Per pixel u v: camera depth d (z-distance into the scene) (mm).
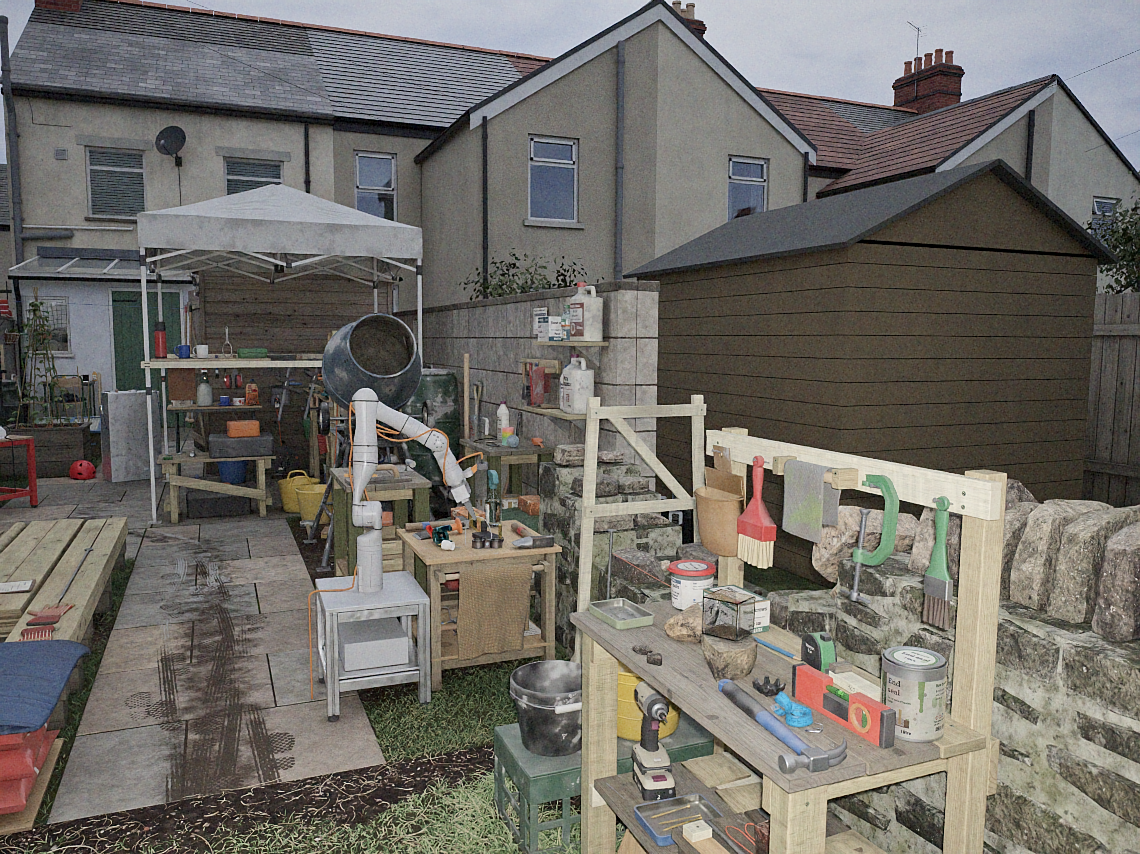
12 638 3003
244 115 14496
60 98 13457
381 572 3168
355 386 5023
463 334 6471
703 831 1626
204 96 14280
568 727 2232
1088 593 1567
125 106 13916
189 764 2672
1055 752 1510
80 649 2705
